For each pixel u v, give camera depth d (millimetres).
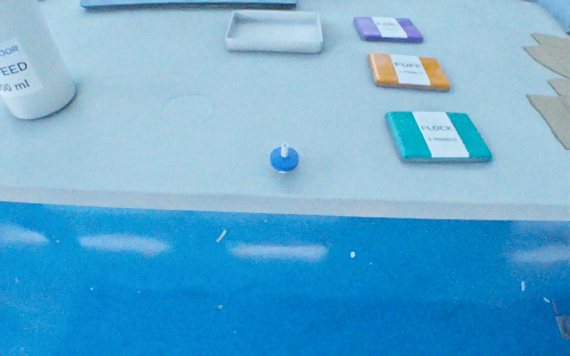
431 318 1073
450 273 1181
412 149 369
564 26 685
